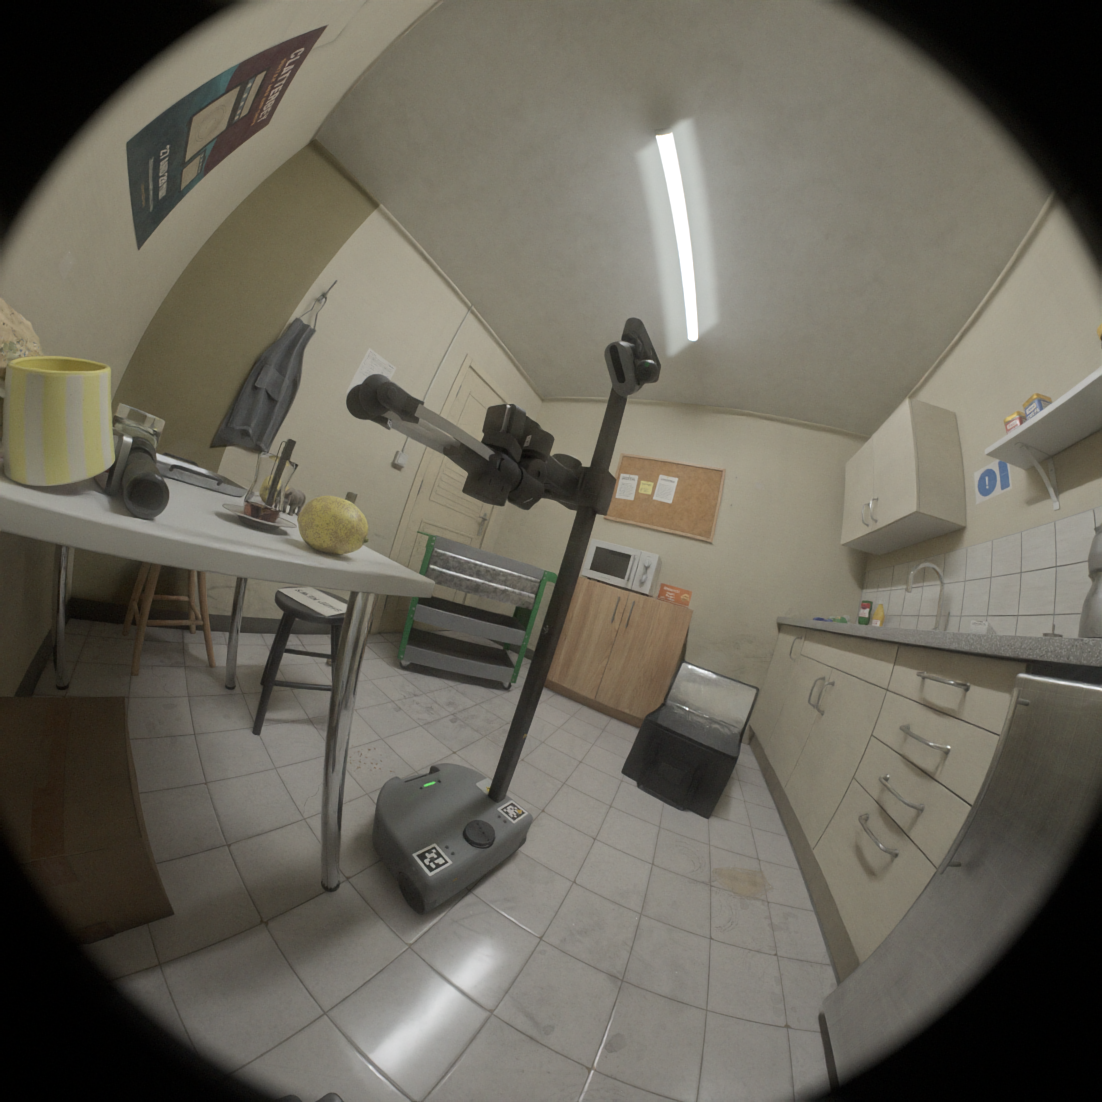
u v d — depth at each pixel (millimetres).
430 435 329
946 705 298
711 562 1967
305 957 164
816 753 745
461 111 540
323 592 970
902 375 961
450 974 233
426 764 860
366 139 620
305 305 971
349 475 1470
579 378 2440
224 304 674
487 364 2146
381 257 1170
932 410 730
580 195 896
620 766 1162
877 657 619
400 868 393
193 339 627
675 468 2197
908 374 928
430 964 243
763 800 947
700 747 958
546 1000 210
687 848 677
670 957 302
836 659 869
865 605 1254
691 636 1926
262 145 308
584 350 2055
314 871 339
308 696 927
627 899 478
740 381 1756
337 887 326
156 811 220
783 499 1805
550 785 940
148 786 249
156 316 466
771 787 1017
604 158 695
